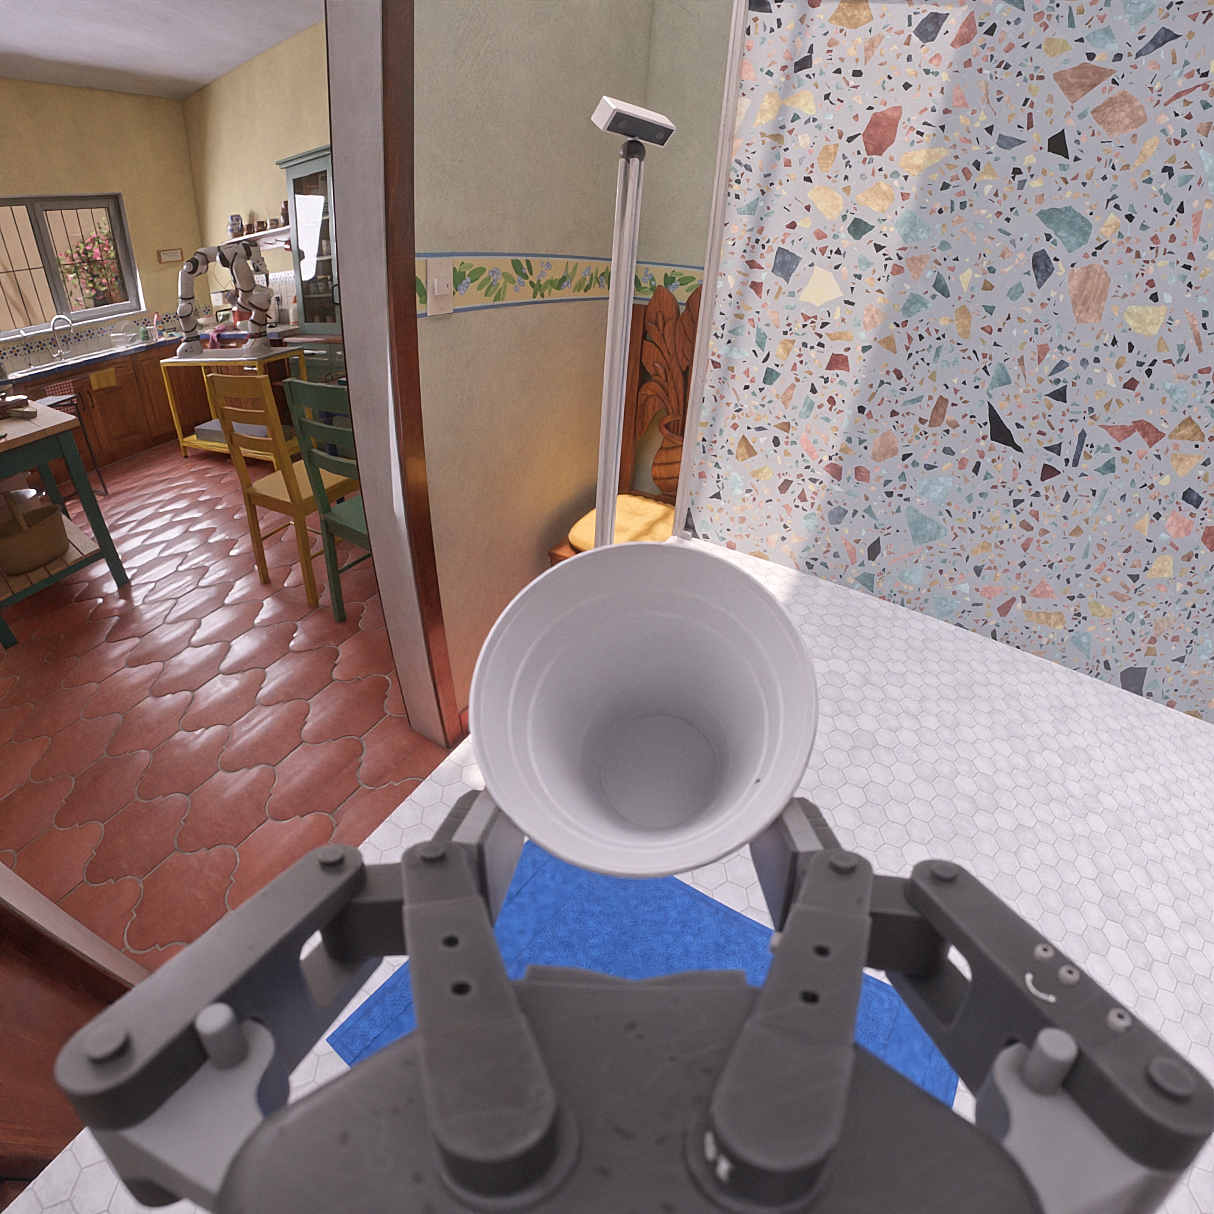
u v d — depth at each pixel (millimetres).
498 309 1130
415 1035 53
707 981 66
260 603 2056
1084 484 698
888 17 490
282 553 2393
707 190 1323
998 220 578
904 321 724
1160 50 371
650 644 175
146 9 1713
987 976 61
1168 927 435
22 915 530
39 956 546
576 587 144
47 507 1834
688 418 968
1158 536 665
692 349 1537
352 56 615
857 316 755
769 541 1040
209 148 3086
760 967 438
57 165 2446
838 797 610
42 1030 418
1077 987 52
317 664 1797
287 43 2345
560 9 832
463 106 781
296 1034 64
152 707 1519
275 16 2046
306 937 70
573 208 1195
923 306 698
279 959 63
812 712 116
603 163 1212
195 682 1645
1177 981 383
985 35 453
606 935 460
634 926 470
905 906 82
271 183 3019
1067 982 53
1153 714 749
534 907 478
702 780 216
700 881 517
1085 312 580
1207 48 346
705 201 1344
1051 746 683
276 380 3504
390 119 665
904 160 594
